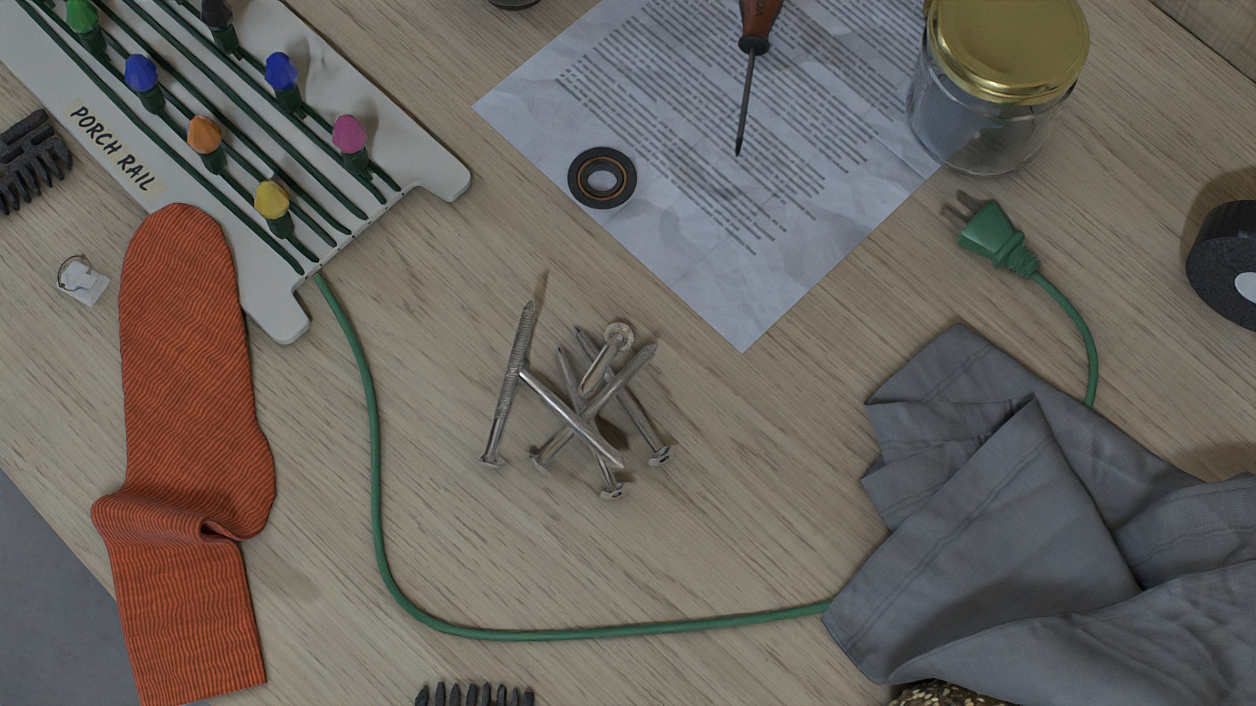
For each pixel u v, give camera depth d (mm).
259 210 834
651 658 799
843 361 862
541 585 812
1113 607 752
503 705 779
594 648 800
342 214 880
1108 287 882
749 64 916
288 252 870
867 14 948
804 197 900
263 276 864
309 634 800
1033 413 825
